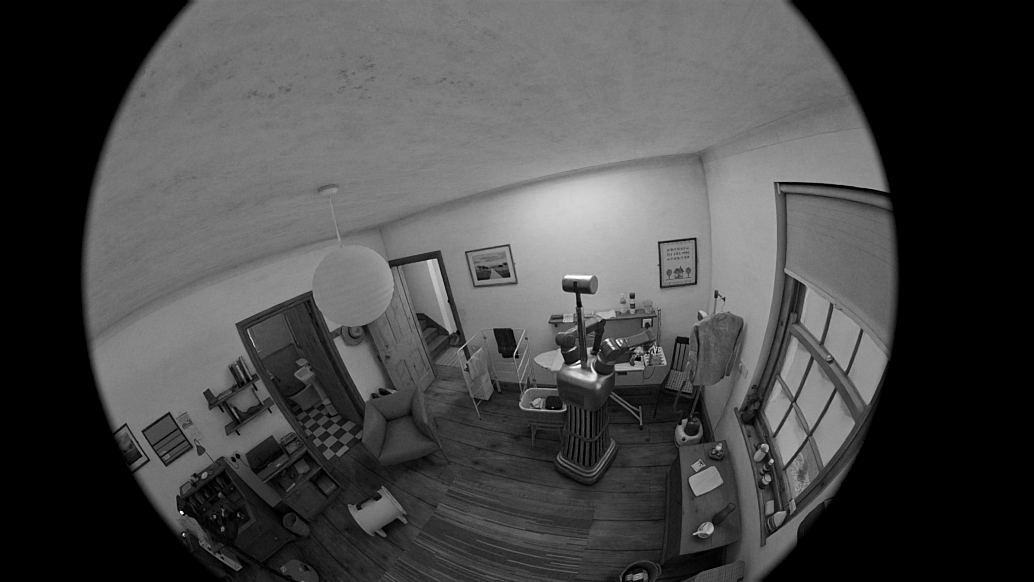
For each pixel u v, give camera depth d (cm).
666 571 44.8
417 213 284.5
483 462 207.5
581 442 155.9
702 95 42.1
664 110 59.5
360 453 229.7
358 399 260.3
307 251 227.6
